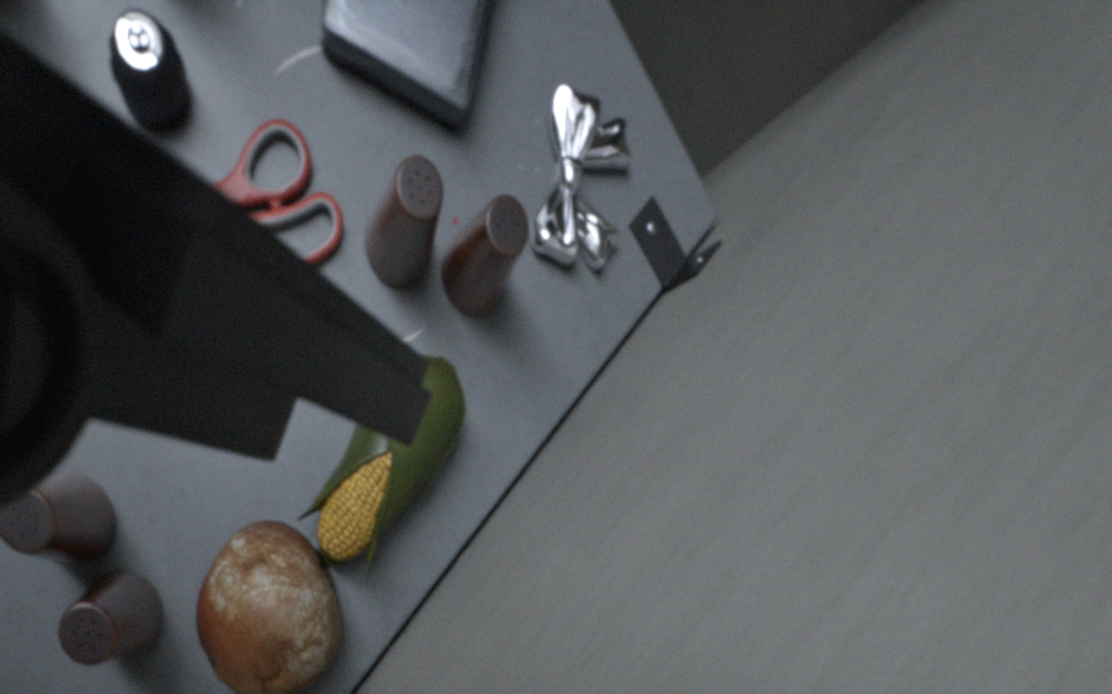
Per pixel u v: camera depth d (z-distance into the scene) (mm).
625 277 558
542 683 291
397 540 528
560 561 367
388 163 484
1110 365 159
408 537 531
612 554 319
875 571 178
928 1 510
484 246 434
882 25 557
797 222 416
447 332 516
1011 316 199
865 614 171
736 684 193
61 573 454
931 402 203
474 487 543
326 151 469
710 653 212
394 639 558
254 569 445
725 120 736
